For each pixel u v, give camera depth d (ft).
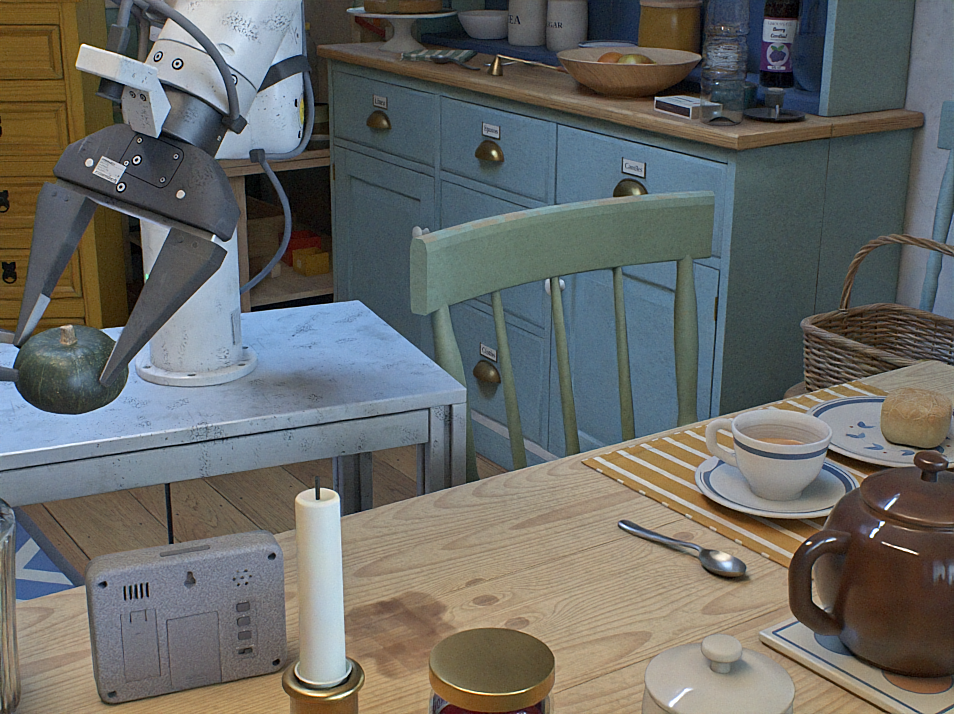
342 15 14.482
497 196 9.946
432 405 4.549
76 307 11.570
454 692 2.566
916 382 5.083
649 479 4.222
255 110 4.320
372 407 4.463
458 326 10.701
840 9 8.138
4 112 11.006
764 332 8.395
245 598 3.097
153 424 4.254
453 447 4.630
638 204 5.503
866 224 8.643
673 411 8.737
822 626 3.142
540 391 9.925
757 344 8.390
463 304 10.602
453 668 2.622
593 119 8.881
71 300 11.547
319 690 2.138
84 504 9.868
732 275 8.107
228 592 3.077
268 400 4.457
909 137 8.643
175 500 9.943
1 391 4.515
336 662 2.150
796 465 3.923
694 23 9.718
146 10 3.272
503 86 9.539
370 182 11.486
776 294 8.361
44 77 10.923
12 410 4.356
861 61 8.358
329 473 10.413
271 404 4.423
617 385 9.165
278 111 4.330
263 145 4.383
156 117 2.971
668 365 8.692
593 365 9.347
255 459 4.361
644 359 8.881
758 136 7.825
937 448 4.398
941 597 2.982
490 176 9.974
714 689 2.692
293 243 13.790
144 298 2.966
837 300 8.689
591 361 9.358
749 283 8.205
